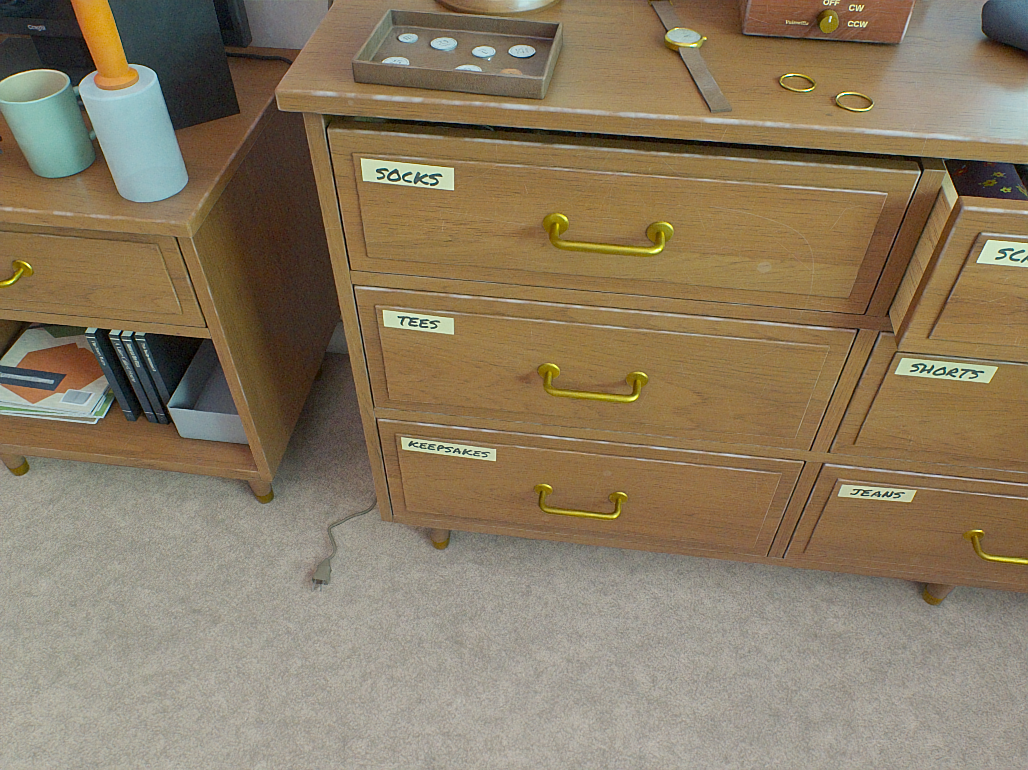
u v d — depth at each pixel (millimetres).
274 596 1296
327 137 787
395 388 1015
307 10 1184
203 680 1203
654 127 712
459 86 724
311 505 1414
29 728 1154
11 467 1433
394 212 828
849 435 978
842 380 920
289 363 1308
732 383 937
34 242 986
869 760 1132
